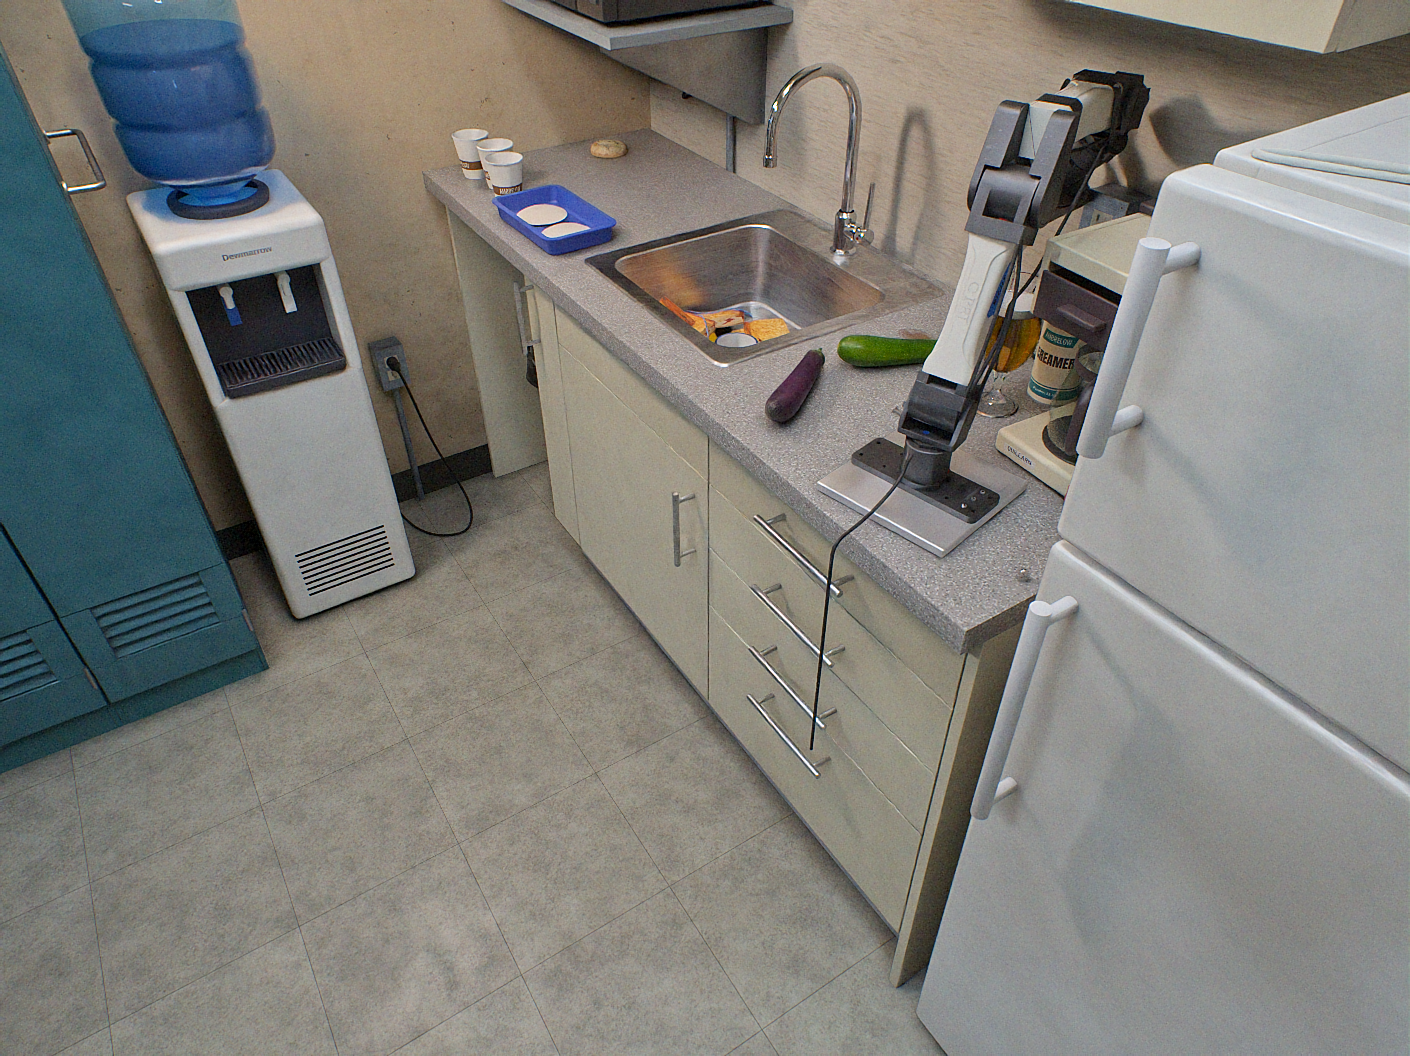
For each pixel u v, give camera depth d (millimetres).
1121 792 998
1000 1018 1369
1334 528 711
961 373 1186
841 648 1418
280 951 1737
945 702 1252
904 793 1420
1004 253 1135
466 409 2714
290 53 2024
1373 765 757
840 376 1538
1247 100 1261
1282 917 879
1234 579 797
